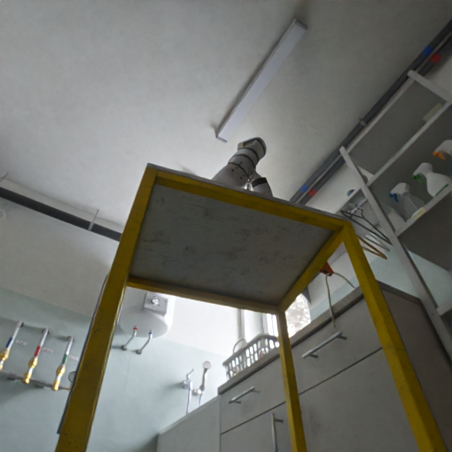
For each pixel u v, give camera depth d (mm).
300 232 785
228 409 1339
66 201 2684
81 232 2579
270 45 1961
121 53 1971
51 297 2076
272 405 1125
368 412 803
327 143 2390
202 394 2055
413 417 431
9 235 2214
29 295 2003
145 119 2255
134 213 550
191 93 2148
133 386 1949
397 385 476
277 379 1166
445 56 1931
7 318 1832
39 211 2414
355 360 915
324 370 998
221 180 1011
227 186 706
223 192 686
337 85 2119
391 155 1751
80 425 295
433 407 702
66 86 2087
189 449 1458
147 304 1998
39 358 1777
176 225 766
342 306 1032
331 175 2438
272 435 995
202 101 2184
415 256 1585
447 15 1832
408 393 452
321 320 1087
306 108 2222
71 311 2084
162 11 1826
